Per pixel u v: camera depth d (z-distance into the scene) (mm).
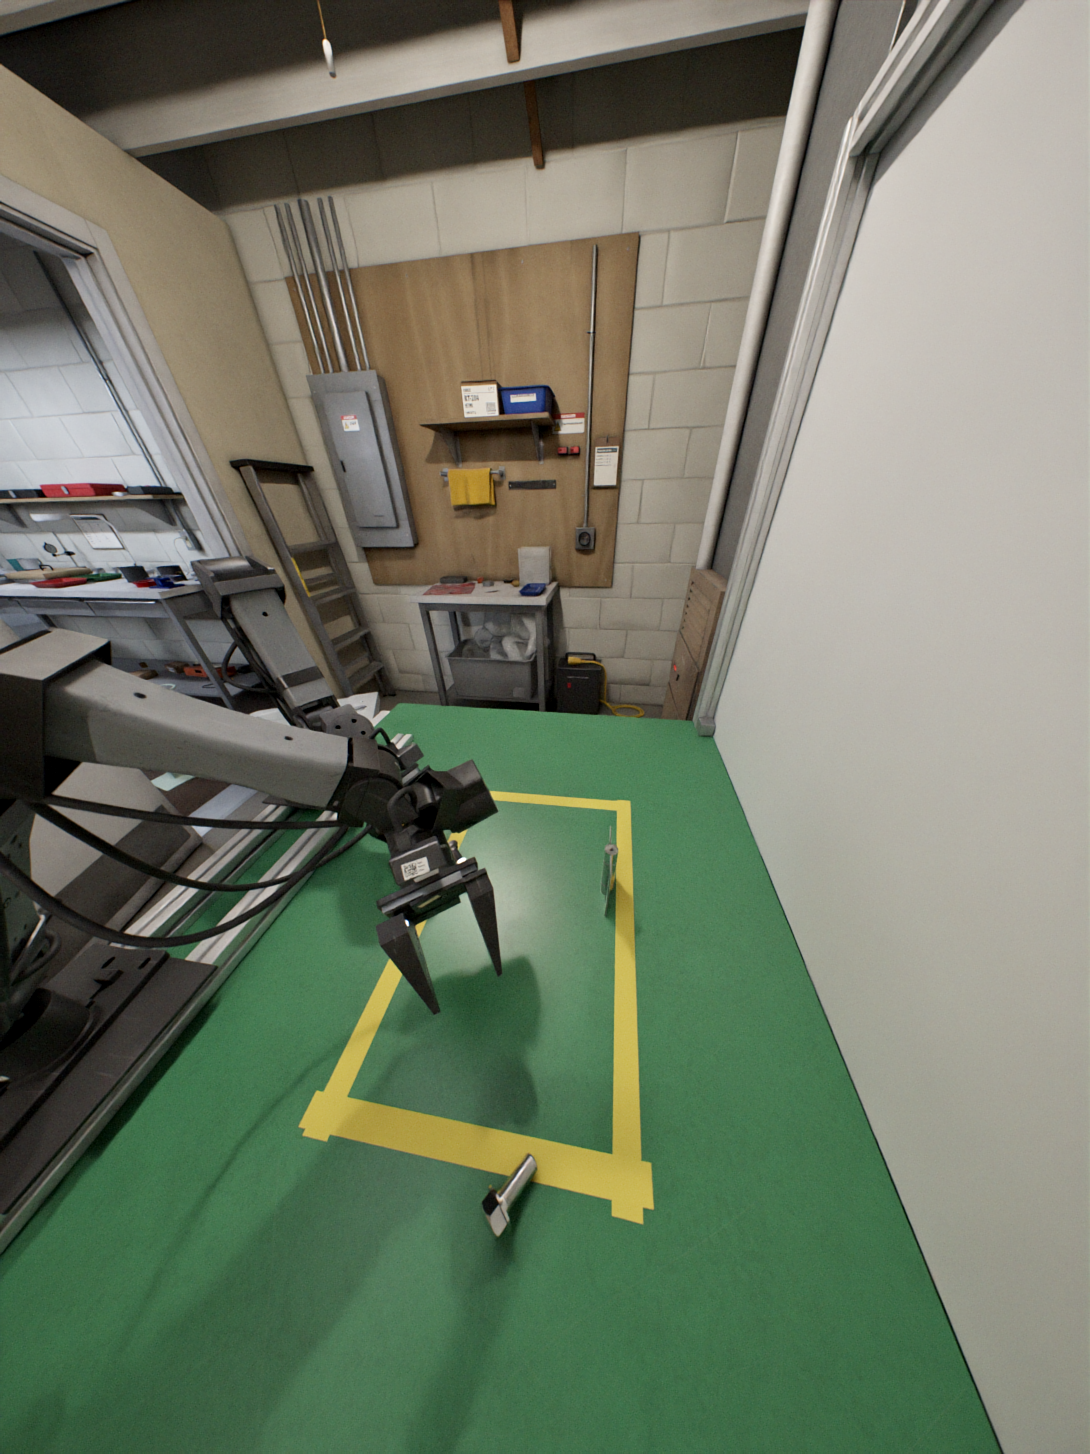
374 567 2386
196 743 254
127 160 1279
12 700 197
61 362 2013
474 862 368
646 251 1466
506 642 2483
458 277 1578
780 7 946
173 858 1495
